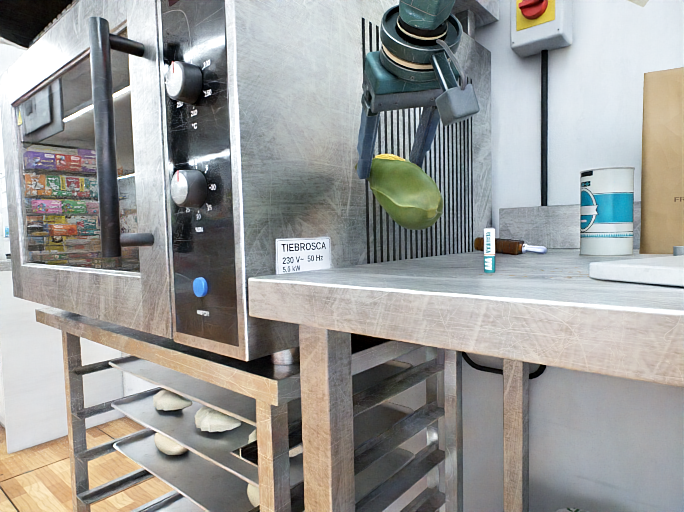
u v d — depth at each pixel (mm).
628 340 239
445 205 788
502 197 995
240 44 452
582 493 925
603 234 615
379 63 401
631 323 238
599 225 618
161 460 1003
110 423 2278
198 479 921
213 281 493
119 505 1579
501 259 618
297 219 517
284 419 582
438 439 1027
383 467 950
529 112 946
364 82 432
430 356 1025
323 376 446
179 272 539
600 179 613
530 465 991
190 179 475
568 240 864
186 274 529
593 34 861
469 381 1074
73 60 723
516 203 976
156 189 565
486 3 903
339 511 461
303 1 517
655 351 232
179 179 482
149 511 1139
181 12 501
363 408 768
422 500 987
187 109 506
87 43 674
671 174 634
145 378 929
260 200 475
